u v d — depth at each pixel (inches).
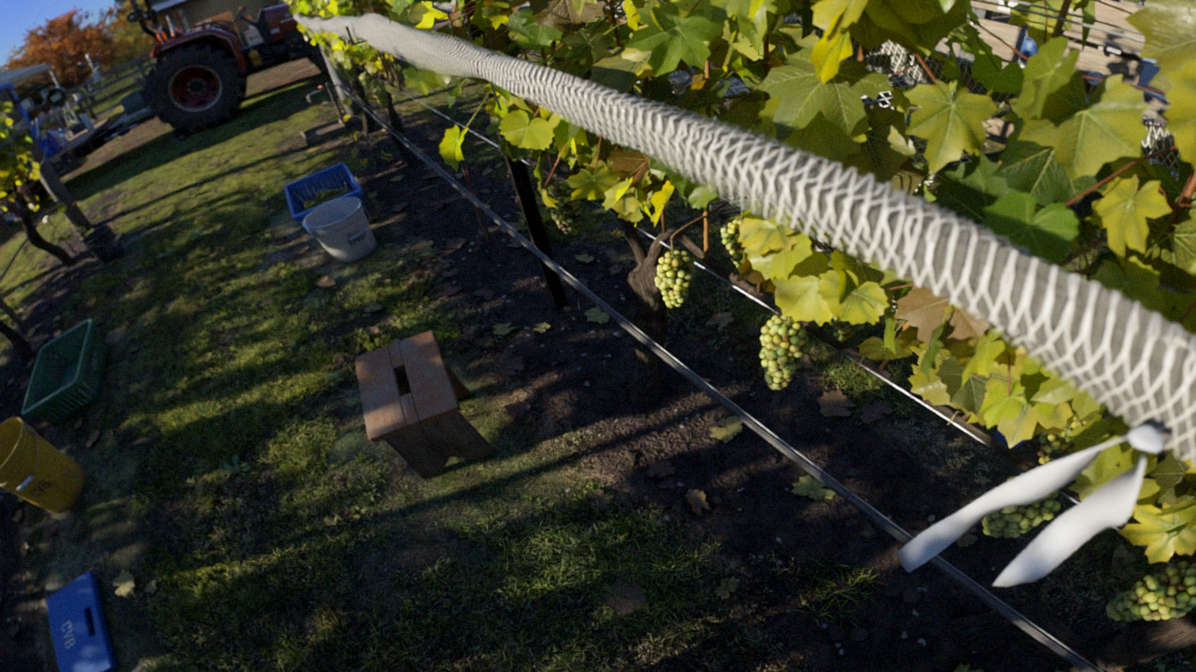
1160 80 8.53
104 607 34.67
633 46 16.61
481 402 61.90
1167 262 12.13
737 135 12.07
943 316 15.88
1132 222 10.06
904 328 25.08
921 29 13.11
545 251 67.60
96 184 156.28
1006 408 14.22
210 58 168.42
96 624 31.65
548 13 24.60
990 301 8.48
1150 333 6.66
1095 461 12.24
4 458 39.57
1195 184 11.29
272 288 83.15
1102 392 7.49
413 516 49.40
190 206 117.46
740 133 12.67
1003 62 80.91
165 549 42.26
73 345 67.23
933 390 21.42
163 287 85.78
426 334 54.55
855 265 19.30
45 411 53.37
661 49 16.74
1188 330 10.45
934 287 9.15
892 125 17.04
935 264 9.07
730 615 40.72
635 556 45.95
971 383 19.52
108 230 96.19
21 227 136.21
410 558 45.50
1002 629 31.78
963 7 12.40
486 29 32.63
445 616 40.41
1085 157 10.46
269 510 48.37
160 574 39.79
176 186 133.02
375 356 52.10
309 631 38.00
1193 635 16.29
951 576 28.18
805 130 17.25
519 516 49.70
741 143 11.78
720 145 12.19
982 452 51.97
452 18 30.44
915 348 21.34
